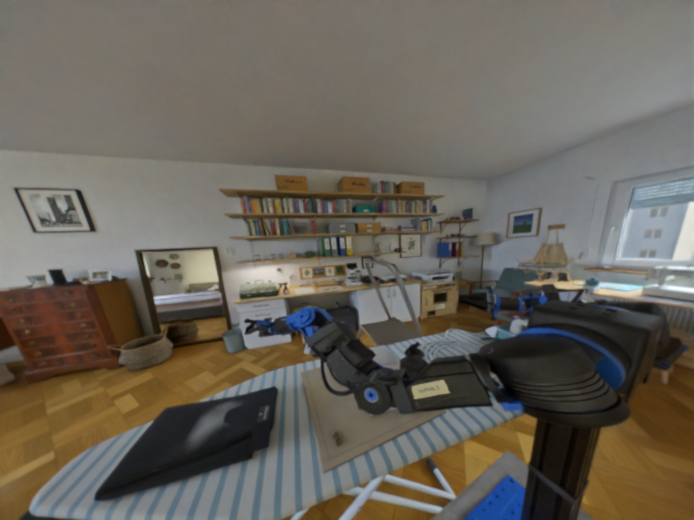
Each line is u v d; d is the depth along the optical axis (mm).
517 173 2681
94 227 1886
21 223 1747
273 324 441
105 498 284
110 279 1813
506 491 509
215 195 2118
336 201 2270
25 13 749
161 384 1540
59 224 1800
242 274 2348
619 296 1469
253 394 472
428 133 1707
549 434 344
